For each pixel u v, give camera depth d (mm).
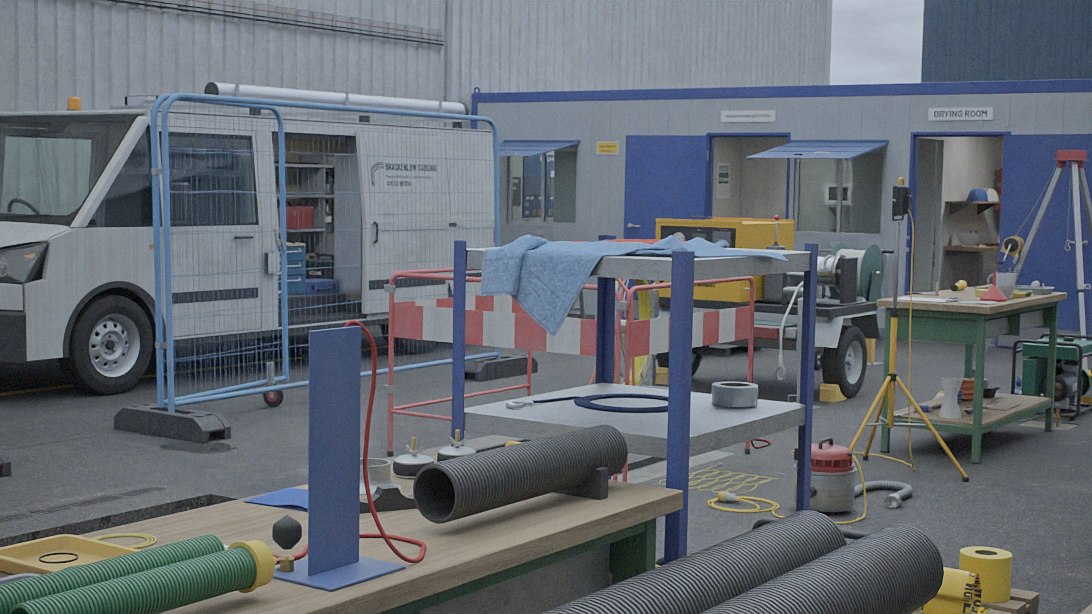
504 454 2838
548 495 3071
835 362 10573
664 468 8013
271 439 8680
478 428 3491
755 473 7920
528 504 2983
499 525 2797
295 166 13767
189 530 2715
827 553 3129
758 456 8416
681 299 3158
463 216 13379
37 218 10251
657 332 7574
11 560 2369
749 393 3647
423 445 8574
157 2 14084
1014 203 14245
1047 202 11748
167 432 8675
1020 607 4965
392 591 2379
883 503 7228
